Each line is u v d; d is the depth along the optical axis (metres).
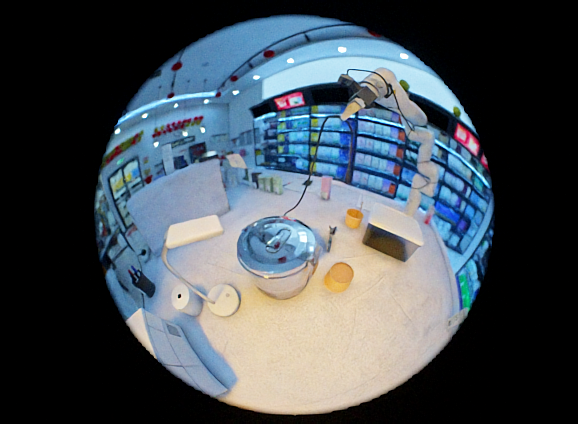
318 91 1.277
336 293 0.289
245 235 0.256
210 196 0.548
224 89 2.029
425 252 0.338
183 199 0.412
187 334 0.111
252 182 0.965
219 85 1.656
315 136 1.962
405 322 0.138
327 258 0.405
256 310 0.245
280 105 1.857
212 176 0.516
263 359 0.123
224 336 0.157
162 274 0.243
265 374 0.083
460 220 0.585
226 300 0.239
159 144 1.668
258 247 0.230
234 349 0.132
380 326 0.166
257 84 2.095
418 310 0.145
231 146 4.230
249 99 2.574
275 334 0.190
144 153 1.234
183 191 0.401
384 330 0.150
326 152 2.024
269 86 2.006
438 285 0.167
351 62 0.730
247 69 1.295
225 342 0.142
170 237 0.107
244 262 0.197
